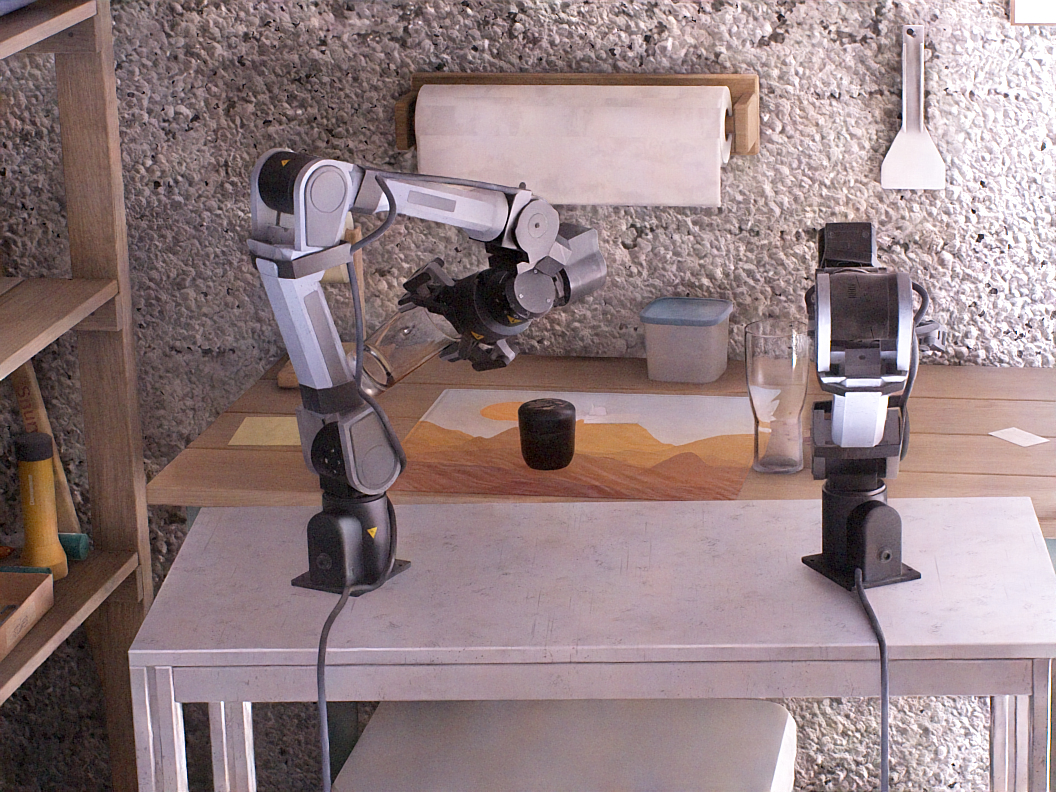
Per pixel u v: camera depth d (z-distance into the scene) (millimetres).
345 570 2904
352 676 2772
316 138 3806
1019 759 3162
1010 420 3479
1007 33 3585
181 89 3827
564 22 3698
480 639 2775
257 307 3895
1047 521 3142
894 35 3616
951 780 3873
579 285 3042
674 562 2960
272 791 4094
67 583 3665
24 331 3442
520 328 3073
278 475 3373
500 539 3045
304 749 4069
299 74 3788
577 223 3766
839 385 2669
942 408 3535
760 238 3720
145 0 3813
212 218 3870
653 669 2752
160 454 3994
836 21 3625
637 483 3298
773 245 3719
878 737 3878
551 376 3723
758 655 2740
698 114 3570
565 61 3714
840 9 3620
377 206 2857
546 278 3030
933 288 3690
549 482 3312
